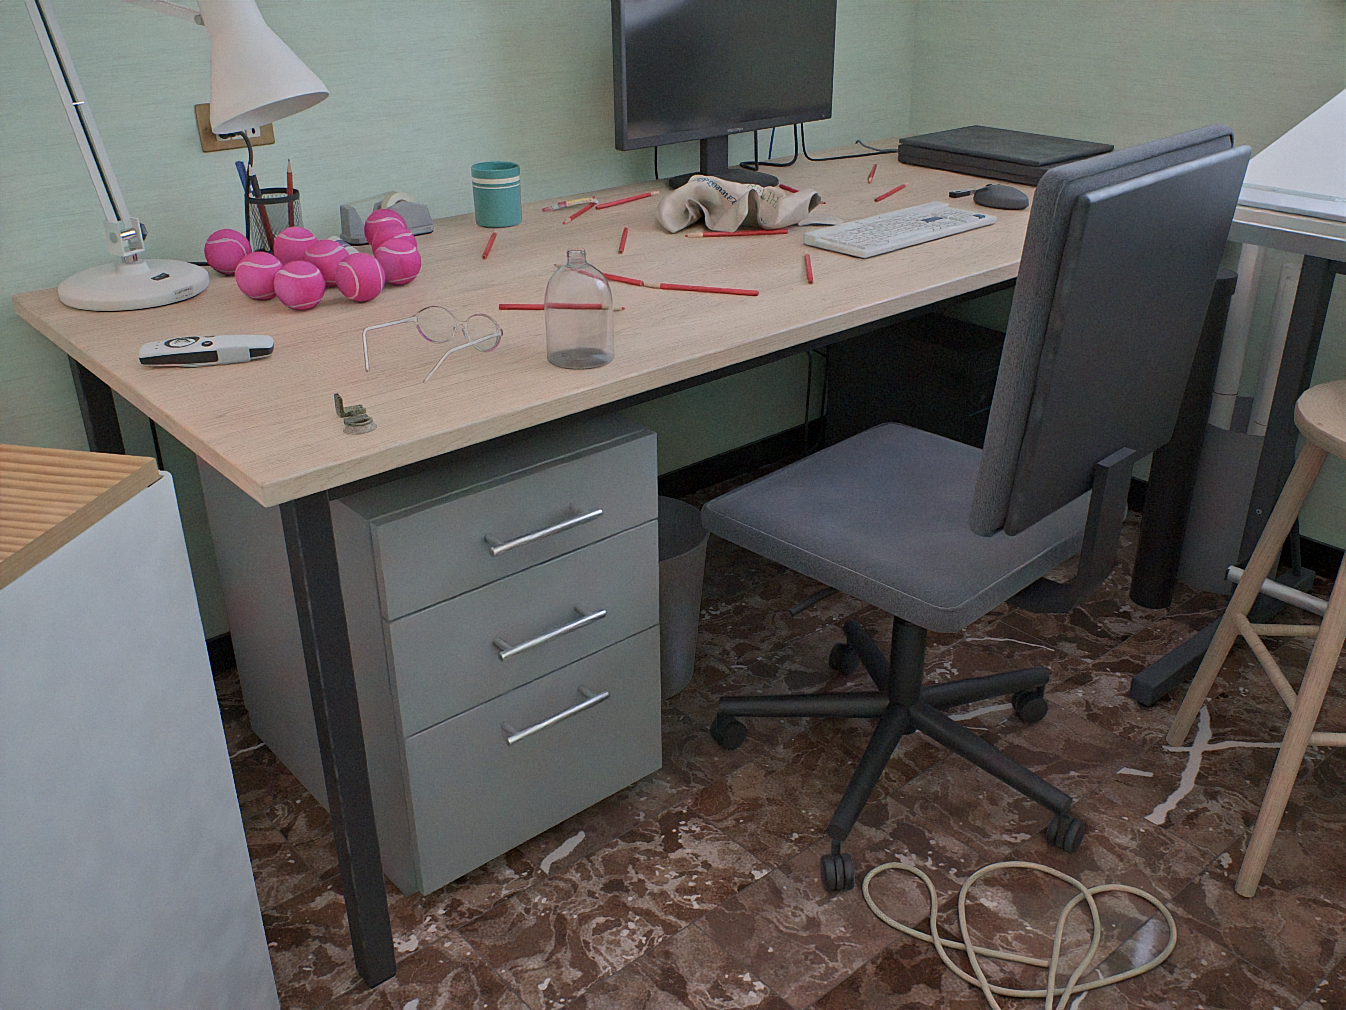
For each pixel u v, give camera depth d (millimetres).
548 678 1670
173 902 1220
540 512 1562
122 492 1086
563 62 2272
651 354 1507
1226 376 2324
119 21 1767
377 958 1550
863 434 1965
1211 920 1659
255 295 1699
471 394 1389
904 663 1852
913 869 1739
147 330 1607
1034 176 2352
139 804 1151
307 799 1897
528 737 1682
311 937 1644
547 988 1564
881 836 1813
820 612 2385
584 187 2396
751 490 1789
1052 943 1625
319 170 2035
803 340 1624
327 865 1767
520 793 1708
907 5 2818
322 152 2028
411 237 1841
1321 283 1967
